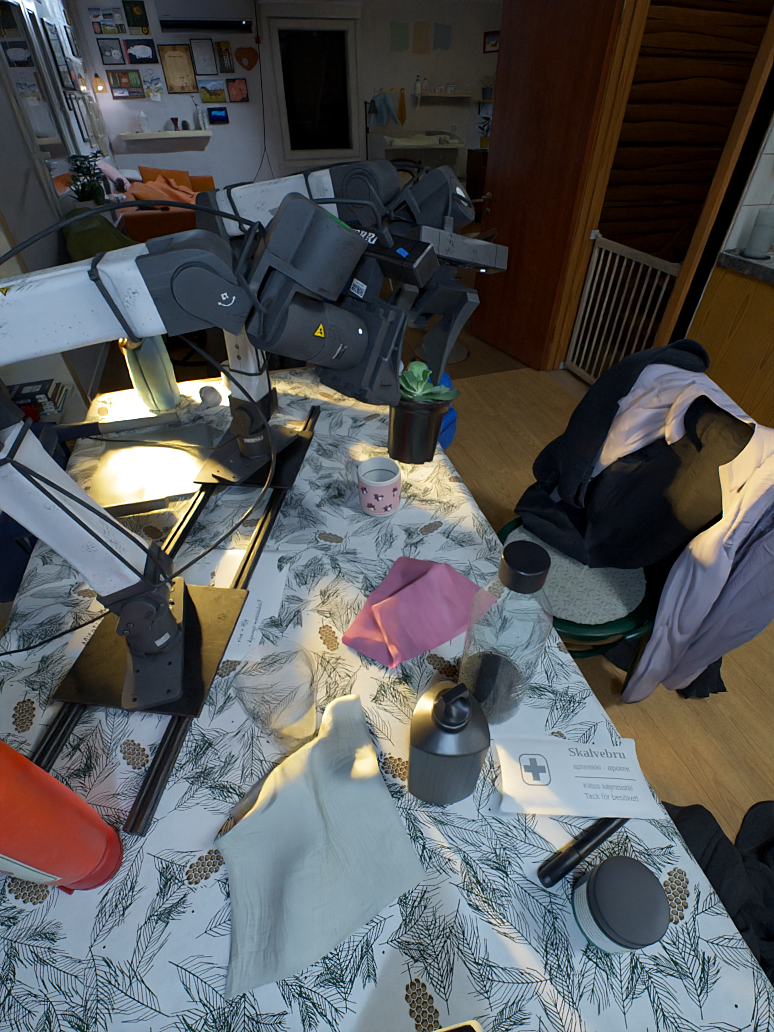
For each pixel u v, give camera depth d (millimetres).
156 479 955
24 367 1891
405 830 498
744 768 1235
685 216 2915
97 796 526
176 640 632
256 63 4851
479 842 494
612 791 513
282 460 960
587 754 551
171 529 850
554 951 428
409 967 421
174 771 547
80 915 446
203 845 492
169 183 4745
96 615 710
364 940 435
